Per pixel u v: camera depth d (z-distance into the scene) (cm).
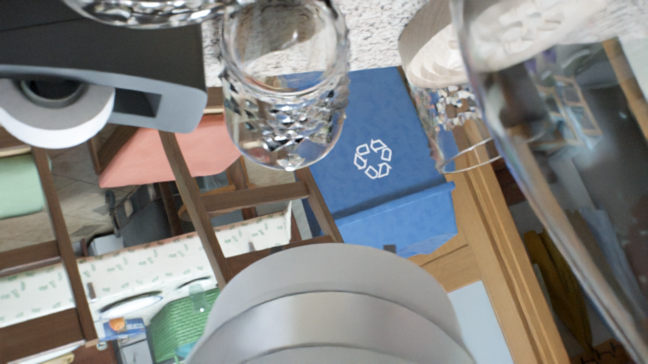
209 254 156.6
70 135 31.5
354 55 51.7
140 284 192.7
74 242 408.6
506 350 321.0
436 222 252.0
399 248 248.8
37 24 29.9
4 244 365.8
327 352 12.9
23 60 29.5
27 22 29.8
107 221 392.7
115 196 356.7
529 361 310.6
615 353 430.4
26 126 30.4
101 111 31.7
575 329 408.3
